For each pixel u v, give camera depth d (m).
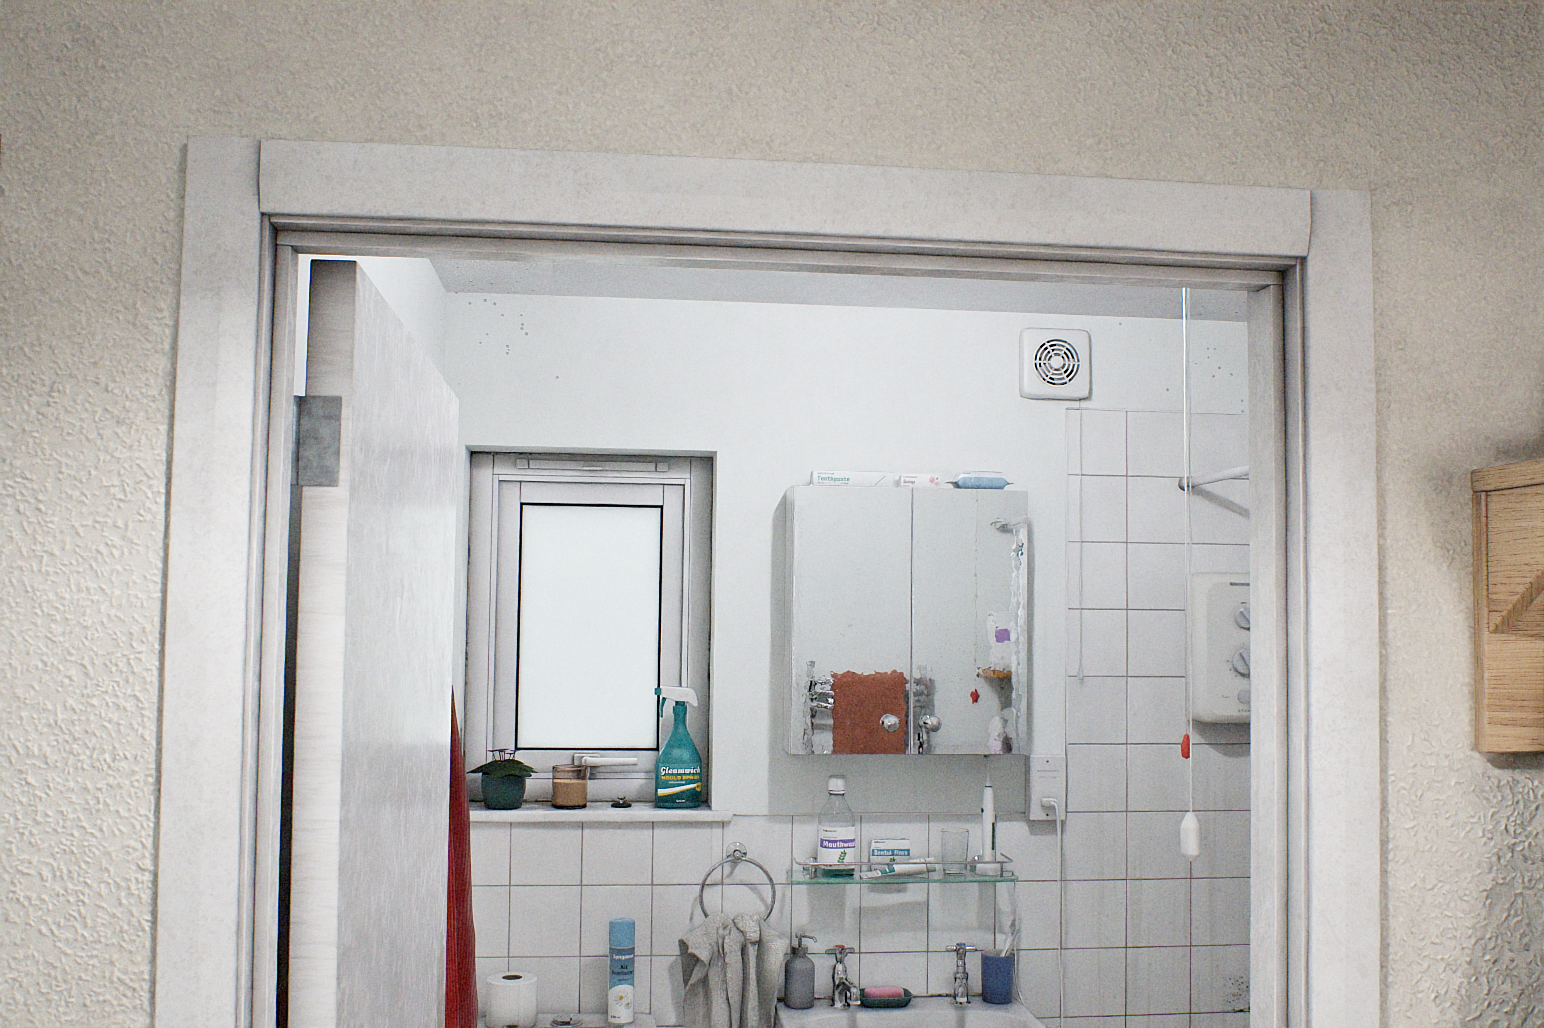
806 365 3.306
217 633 1.089
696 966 3.139
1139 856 3.325
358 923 1.304
